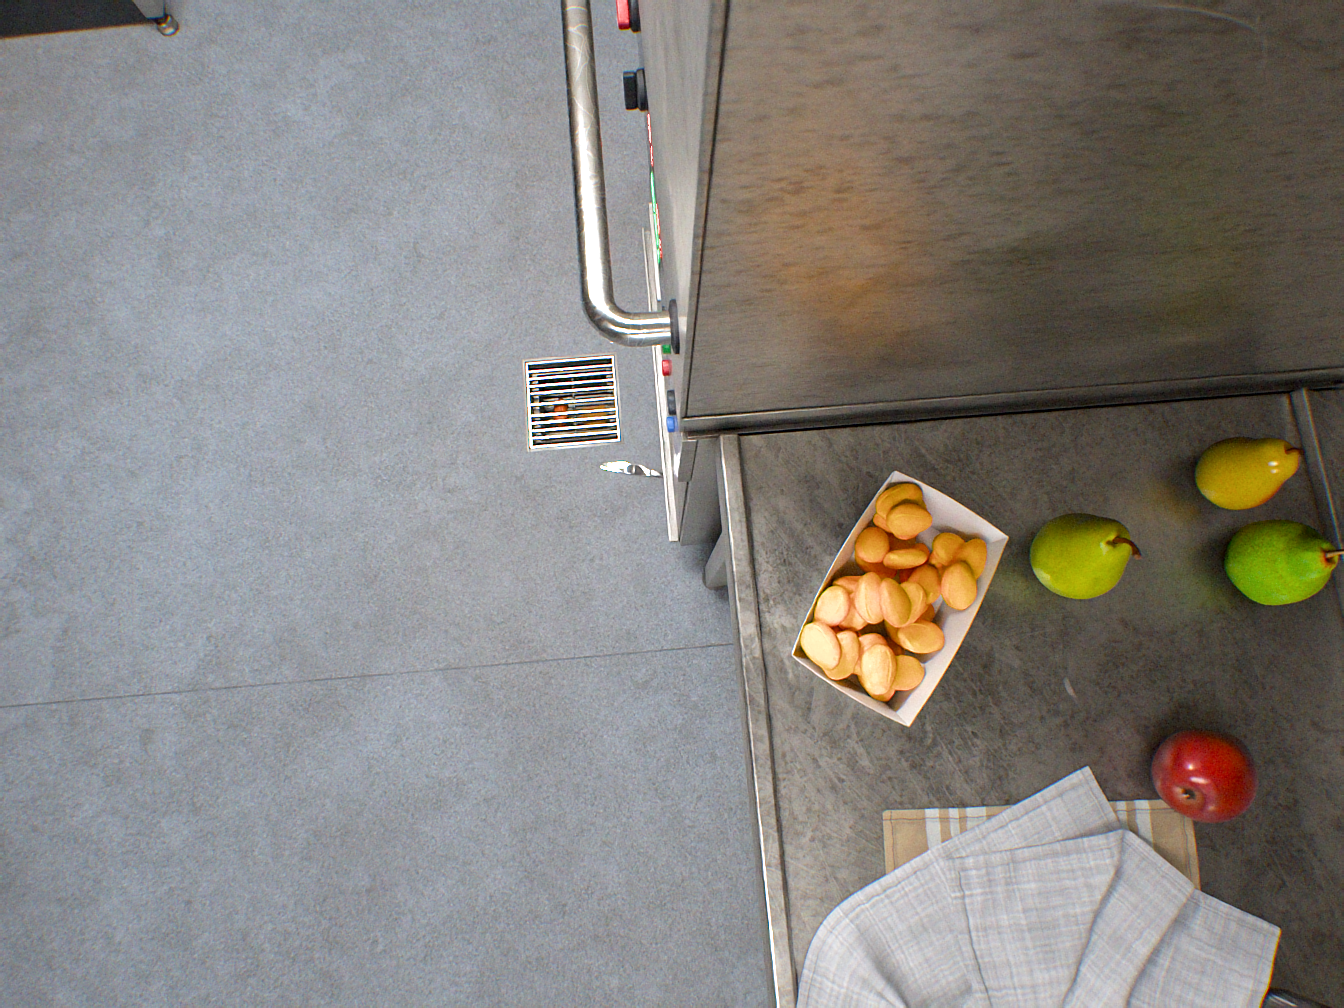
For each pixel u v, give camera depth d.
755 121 0.308
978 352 0.591
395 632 1.547
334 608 1.554
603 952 1.446
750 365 0.578
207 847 1.471
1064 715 0.682
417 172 1.728
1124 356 0.628
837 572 0.685
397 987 1.431
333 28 1.793
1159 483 0.721
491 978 1.436
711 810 1.493
